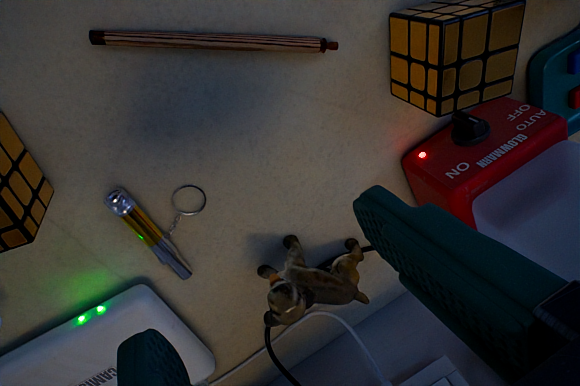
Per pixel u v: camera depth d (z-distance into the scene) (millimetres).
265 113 258
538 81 304
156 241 266
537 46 303
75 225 255
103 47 209
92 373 287
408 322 392
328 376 395
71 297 282
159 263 292
